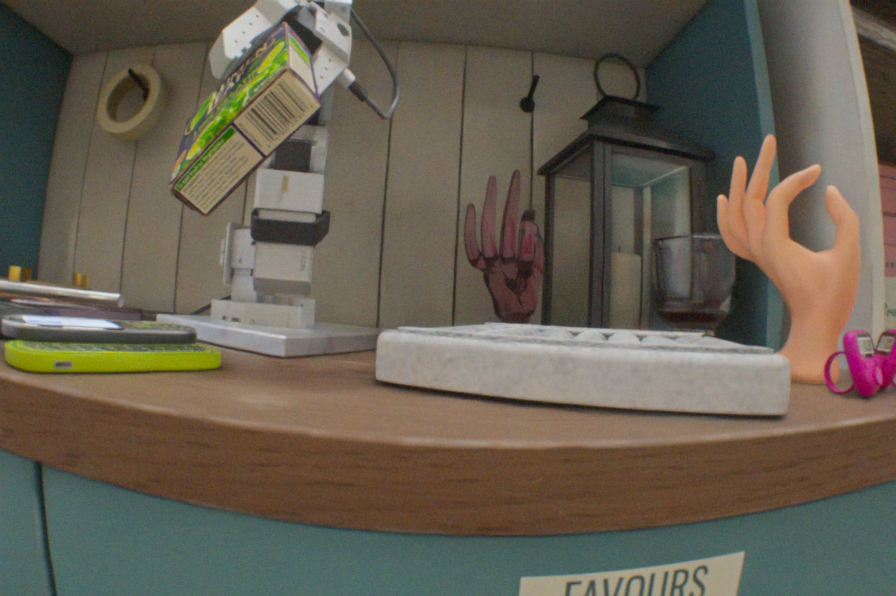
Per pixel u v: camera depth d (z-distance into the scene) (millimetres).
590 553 152
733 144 441
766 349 163
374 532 150
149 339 209
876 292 323
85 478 146
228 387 179
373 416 159
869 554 155
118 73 632
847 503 157
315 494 133
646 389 173
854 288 226
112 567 144
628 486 137
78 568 143
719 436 140
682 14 511
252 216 336
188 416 134
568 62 659
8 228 531
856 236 228
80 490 146
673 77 573
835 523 156
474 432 147
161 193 621
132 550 145
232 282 396
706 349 172
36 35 534
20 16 491
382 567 149
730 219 308
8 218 530
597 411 182
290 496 133
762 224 279
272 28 253
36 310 215
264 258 338
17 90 517
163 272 613
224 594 146
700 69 503
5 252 527
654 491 137
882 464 141
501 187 640
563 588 150
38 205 595
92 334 184
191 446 132
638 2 505
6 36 473
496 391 196
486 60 654
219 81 637
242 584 146
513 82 652
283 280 342
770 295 379
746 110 415
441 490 135
